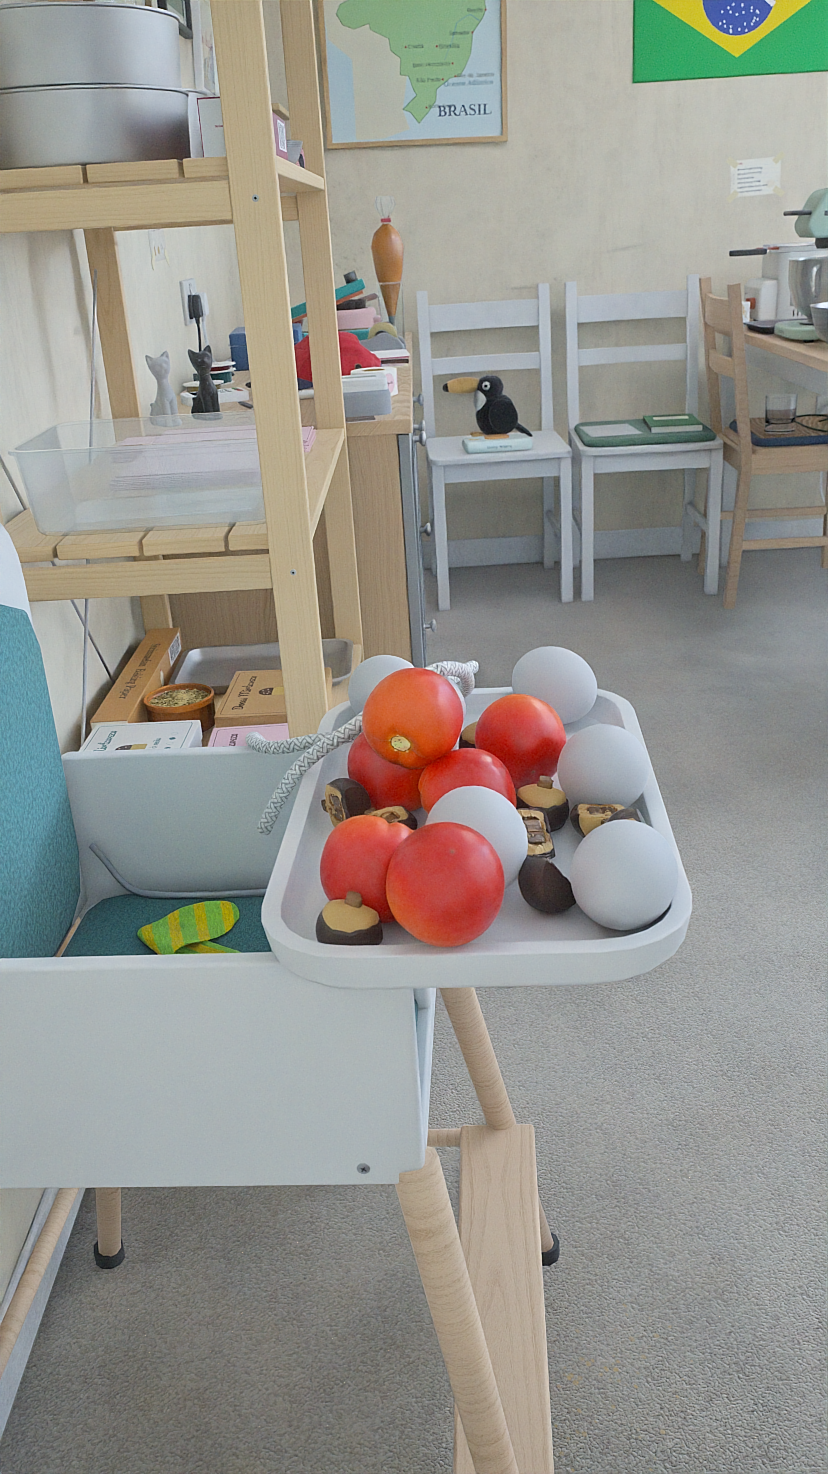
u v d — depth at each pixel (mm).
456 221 3692
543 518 3962
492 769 803
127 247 2039
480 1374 831
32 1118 794
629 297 3734
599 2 3471
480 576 3987
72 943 1019
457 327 3750
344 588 1920
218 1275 1374
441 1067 1689
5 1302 1236
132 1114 789
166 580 1216
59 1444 1192
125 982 749
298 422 1155
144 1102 785
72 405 1667
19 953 915
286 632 1236
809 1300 1297
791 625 3351
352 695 1010
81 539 1238
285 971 741
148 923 1041
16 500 1419
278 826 1070
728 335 3480
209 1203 1477
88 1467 1168
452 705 809
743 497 3387
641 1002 1801
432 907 662
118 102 1103
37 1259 1059
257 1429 1194
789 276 3014
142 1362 1273
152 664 1772
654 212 3687
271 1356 1271
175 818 1071
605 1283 1333
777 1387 1204
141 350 2100
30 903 940
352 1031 756
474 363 3783
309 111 1658
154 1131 794
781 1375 1217
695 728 2730
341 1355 1267
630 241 3718
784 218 3696
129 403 1807
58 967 748
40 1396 1243
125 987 750
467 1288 823
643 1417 1183
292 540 1199
